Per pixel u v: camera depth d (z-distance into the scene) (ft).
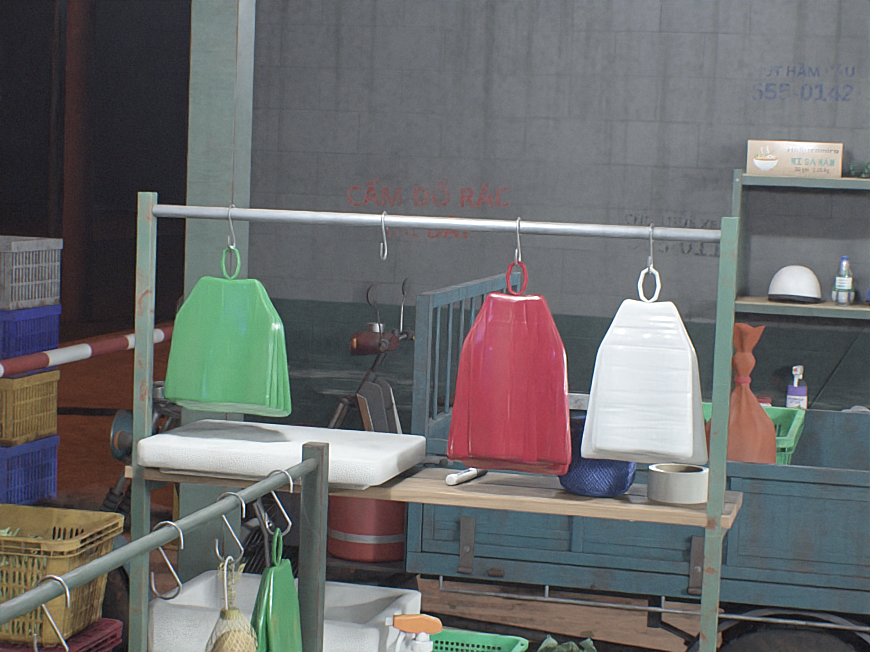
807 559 15.973
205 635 10.290
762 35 26.796
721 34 26.940
